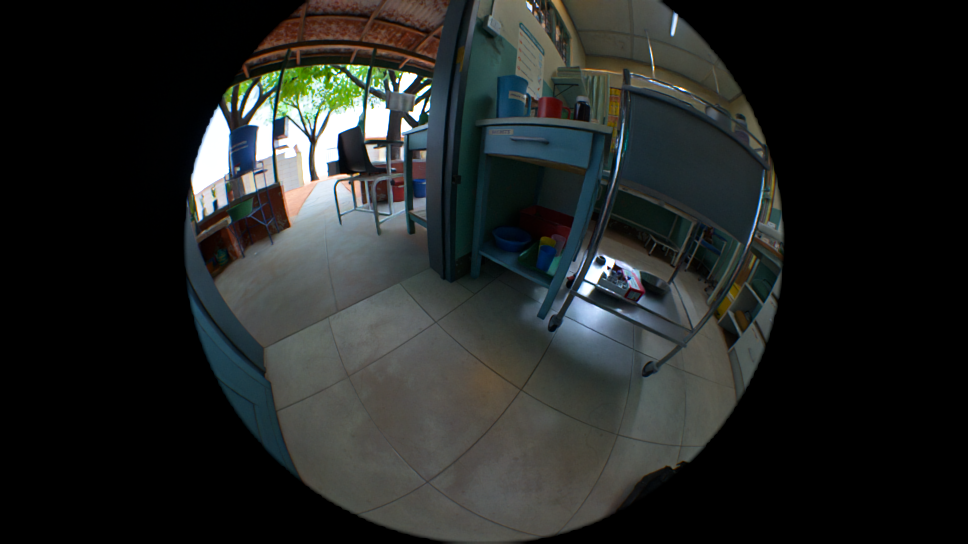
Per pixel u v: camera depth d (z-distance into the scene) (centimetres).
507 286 83.3
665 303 38.4
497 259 72.6
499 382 40.9
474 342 54.0
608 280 44.1
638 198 168.1
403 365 41.5
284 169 359.0
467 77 40.8
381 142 91.7
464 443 22.7
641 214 171.3
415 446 19.4
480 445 22.5
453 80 41.0
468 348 51.5
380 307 60.7
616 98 124.4
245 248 55.8
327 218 140.8
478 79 44.2
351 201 205.3
